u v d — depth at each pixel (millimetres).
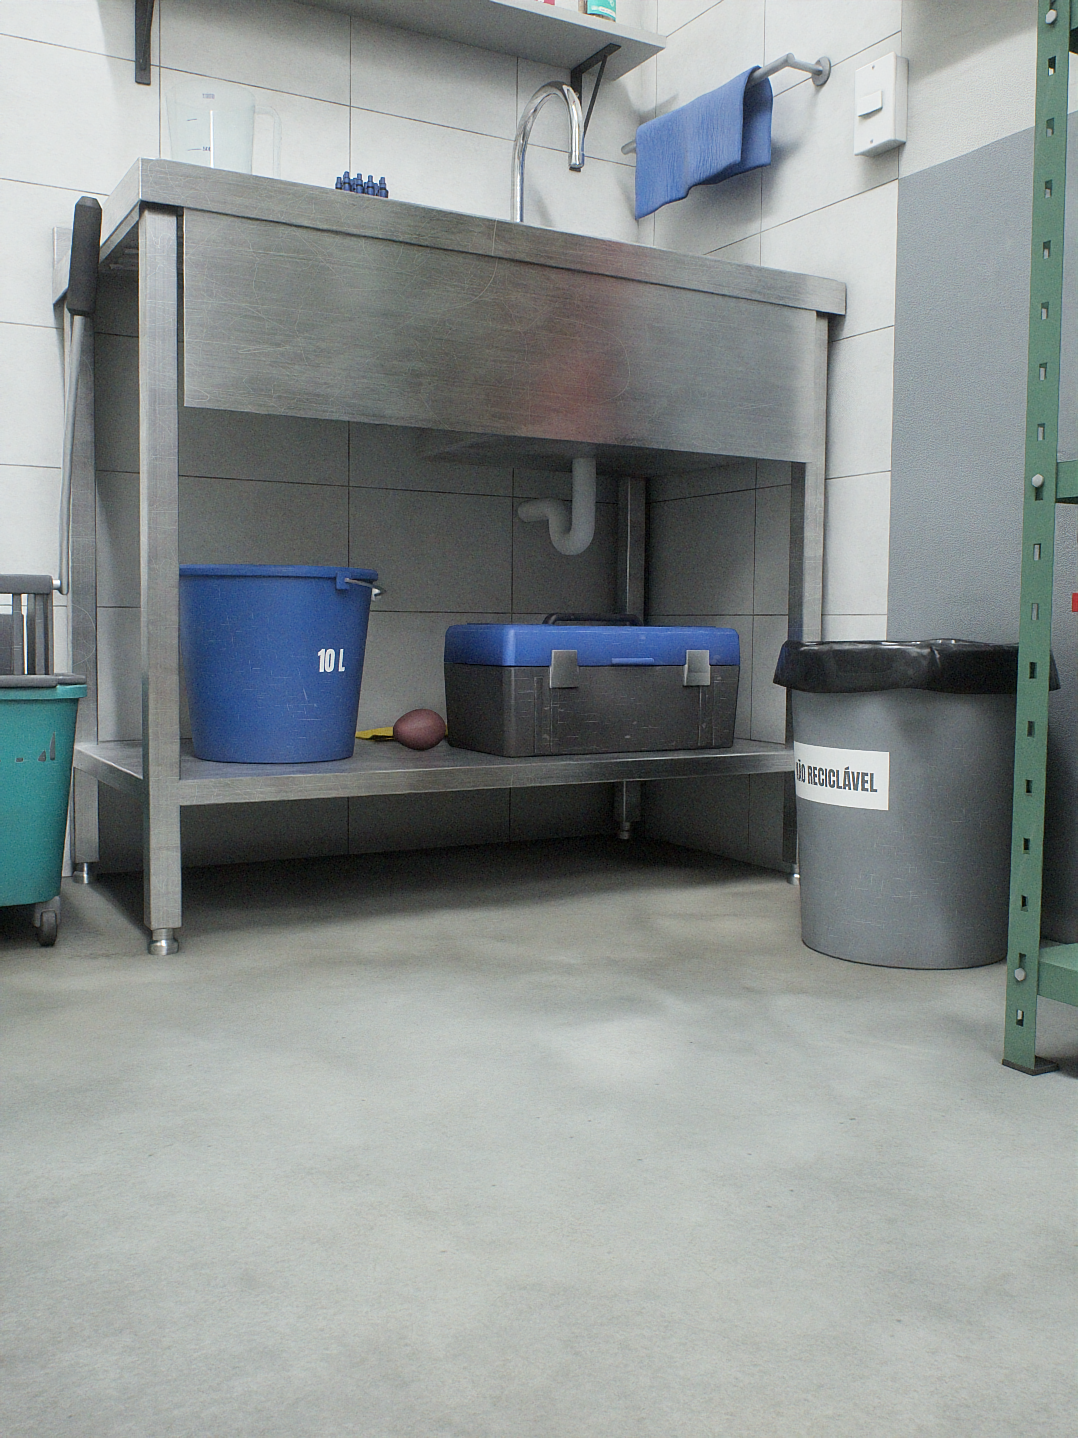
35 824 1503
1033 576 1119
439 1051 1182
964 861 1469
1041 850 1119
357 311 1557
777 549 2066
